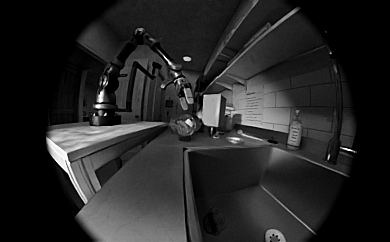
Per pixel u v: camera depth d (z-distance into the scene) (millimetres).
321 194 71
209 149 236
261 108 500
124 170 91
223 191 278
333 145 86
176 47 1523
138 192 66
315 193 89
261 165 303
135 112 1230
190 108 2916
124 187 64
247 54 335
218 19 761
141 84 1176
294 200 143
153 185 82
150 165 122
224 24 845
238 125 758
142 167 111
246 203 227
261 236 99
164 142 247
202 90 1785
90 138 100
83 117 1098
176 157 165
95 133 134
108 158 120
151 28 859
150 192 71
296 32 99
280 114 363
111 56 881
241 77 615
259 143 325
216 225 156
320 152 150
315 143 175
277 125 382
